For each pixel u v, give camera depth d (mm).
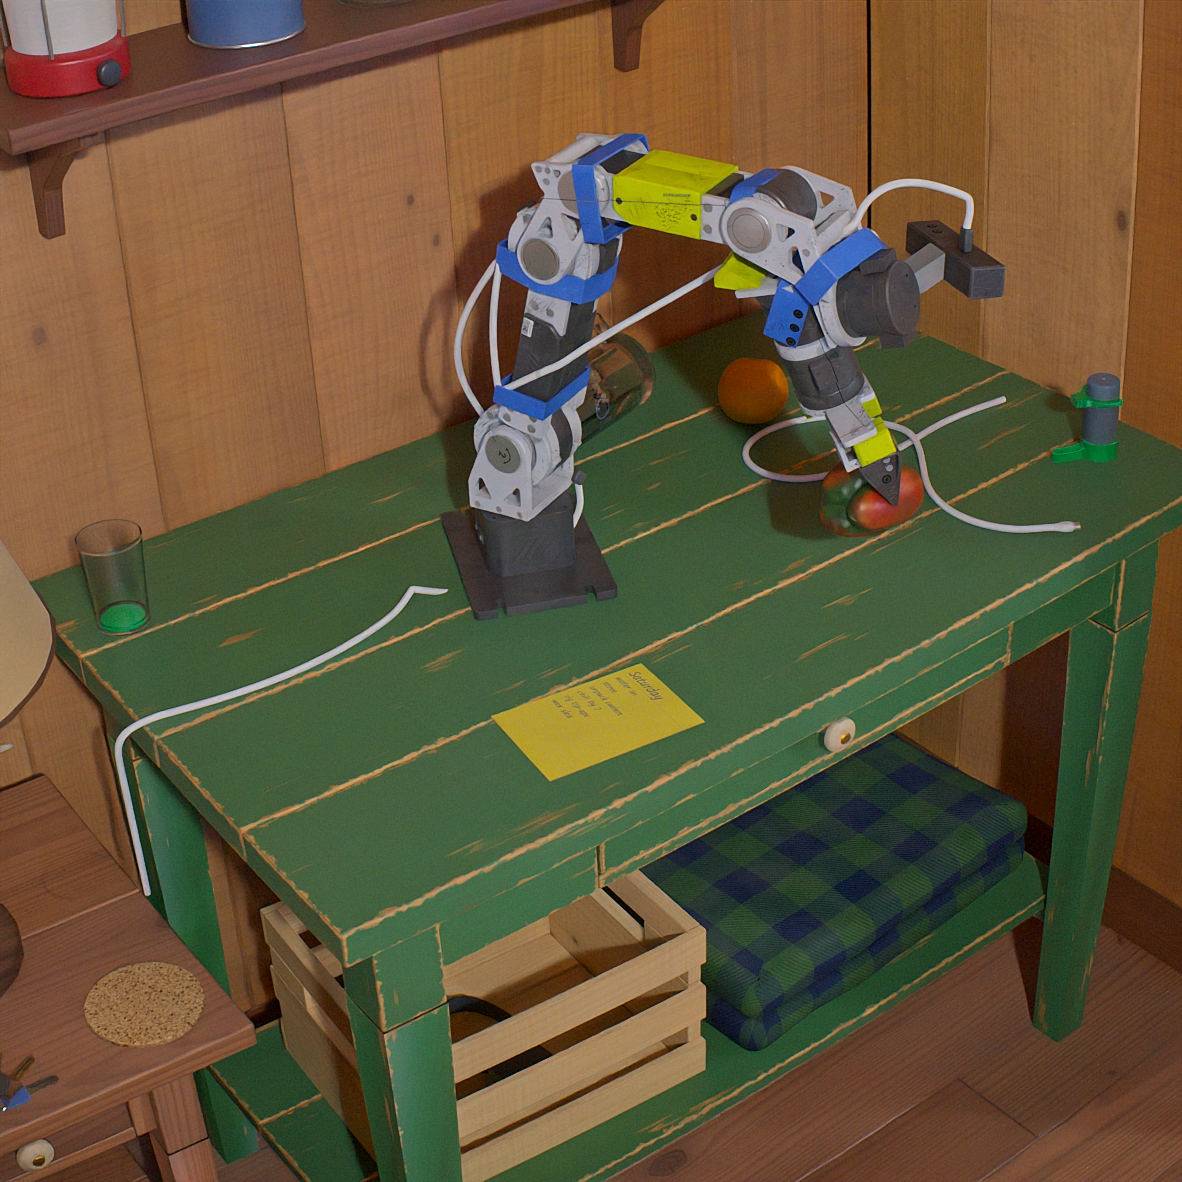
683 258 2204
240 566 1835
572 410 1746
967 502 1835
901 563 1749
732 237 1509
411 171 1967
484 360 2088
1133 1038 2121
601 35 2049
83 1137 1523
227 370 1915
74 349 1815
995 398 2018
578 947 2067
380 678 1653
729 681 1609
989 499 1836
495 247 2052
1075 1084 2068
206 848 1915
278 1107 1909
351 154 1922
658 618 1704
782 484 1897
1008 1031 2164
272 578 1812
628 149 1614
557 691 1619
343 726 1593
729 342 2191
